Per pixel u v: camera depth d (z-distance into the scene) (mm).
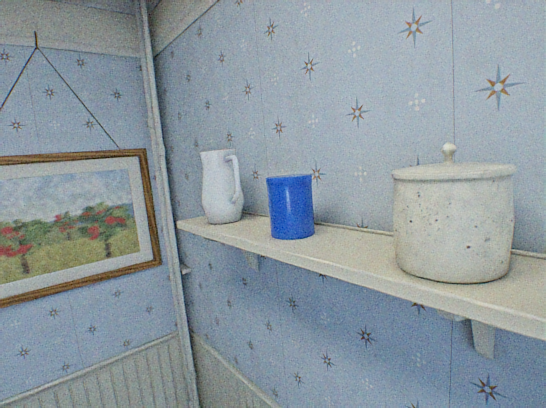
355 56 646
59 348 1324
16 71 1176
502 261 370
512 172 357
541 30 409
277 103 856
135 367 1531
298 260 552
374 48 610
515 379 501
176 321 1654
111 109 1396
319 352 882
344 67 671
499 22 447
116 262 1444
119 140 1426
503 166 358
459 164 398
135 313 1518
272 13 814
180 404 1693
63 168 1291
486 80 473
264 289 1051
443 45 512
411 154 587
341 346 810
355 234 645
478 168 353
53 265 1290
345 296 773
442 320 588
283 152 869
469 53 485
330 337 838
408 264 414
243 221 882
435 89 534
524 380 490
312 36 725
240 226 820
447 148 406
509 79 450
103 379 1438
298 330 942
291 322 963
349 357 794
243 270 1138
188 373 1625
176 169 1471
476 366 549
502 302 323
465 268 366
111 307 1448
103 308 1426
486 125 483
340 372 828
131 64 1435
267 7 825
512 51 441
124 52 1405
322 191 779
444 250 371
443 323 587
